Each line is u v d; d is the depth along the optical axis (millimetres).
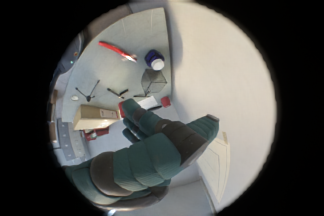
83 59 54
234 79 54
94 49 58
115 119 443
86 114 203
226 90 81
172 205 396
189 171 927
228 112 93
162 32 99
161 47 155
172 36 123
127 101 53
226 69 59
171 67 319
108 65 134
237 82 50
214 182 170
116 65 153
